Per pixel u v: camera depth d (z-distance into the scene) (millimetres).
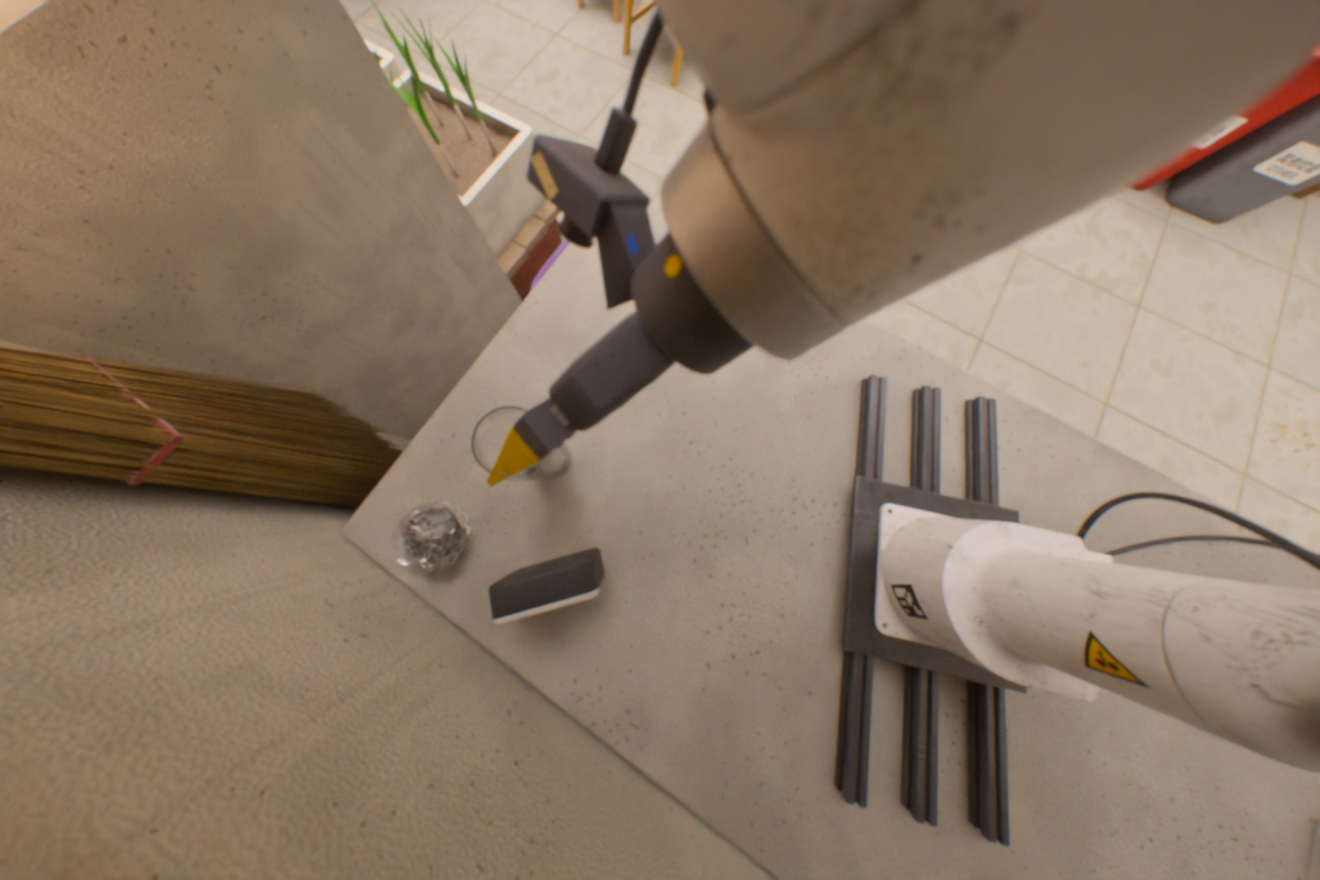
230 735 175
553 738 298
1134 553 361
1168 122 52
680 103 1571
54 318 354
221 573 252
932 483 362
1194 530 366
